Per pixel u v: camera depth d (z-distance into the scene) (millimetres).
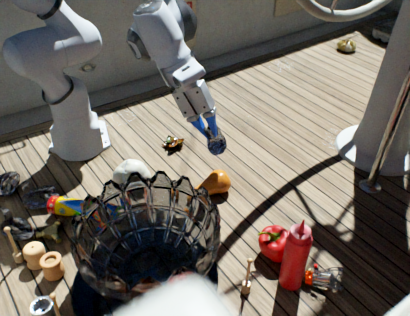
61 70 1102
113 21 1511
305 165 1286
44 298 858
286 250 868
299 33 2121
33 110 1488
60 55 1073
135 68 1668
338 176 1247
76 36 1091
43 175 1217
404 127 1222
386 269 989
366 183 1214
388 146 1112
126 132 1399
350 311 900
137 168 1152
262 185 1207
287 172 1256
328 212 1128
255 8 1891
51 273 917
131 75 1673
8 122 1424
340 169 1274
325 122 1479
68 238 1036
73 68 1512
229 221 1091
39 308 861
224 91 1639
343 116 1513
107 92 1606
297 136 1407
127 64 1636
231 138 1390
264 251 966
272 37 2057
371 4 1251
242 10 1850
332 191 1194
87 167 1250
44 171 1231
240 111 1525
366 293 936
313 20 2179
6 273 955
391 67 1141
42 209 1110
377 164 1153
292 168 1271
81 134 1233
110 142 1352
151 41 903
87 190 1171
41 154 1293
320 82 1714
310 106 1564
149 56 961
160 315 137
